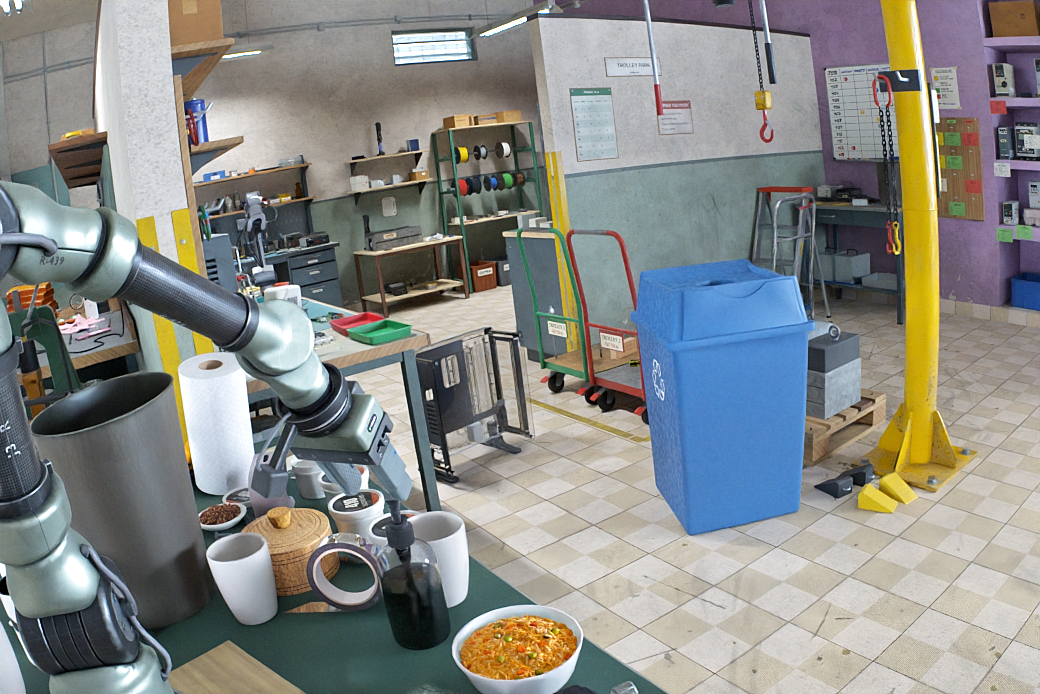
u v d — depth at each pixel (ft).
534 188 27.604
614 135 14.134
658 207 15.049
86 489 2.502
